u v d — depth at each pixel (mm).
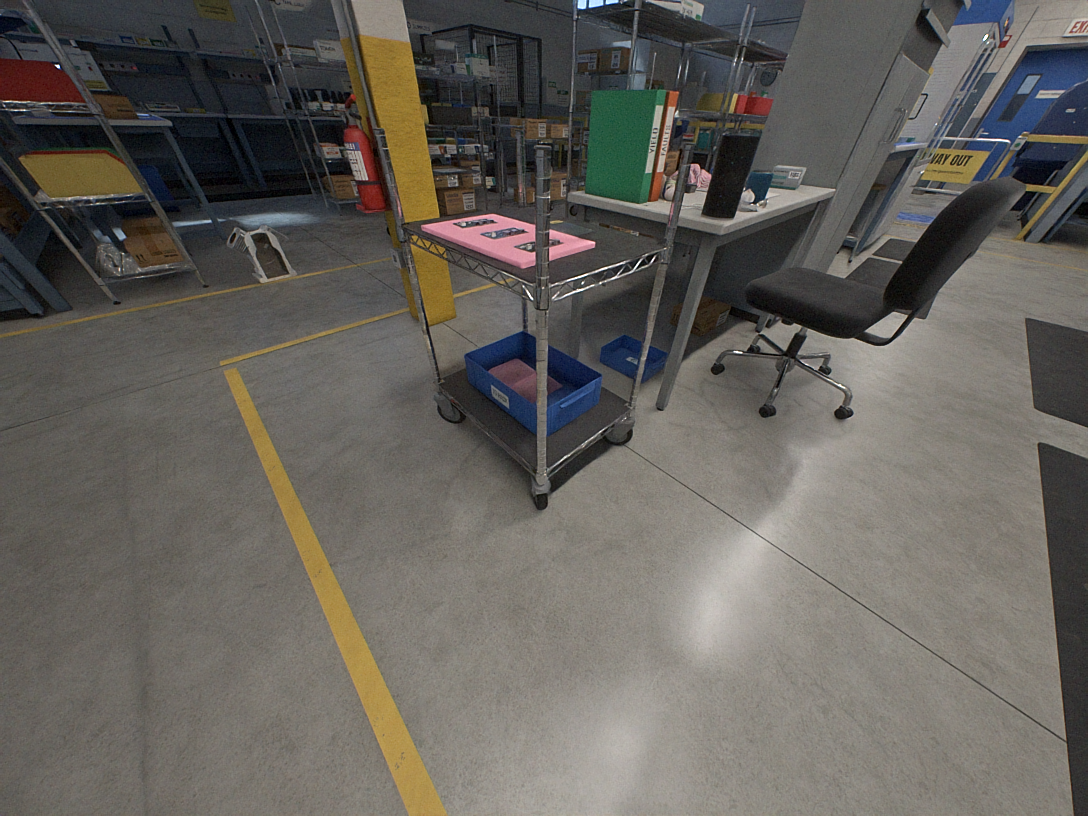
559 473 1241
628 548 1031
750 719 743
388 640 833
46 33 1619
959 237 957
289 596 901
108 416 1392
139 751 678
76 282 2391
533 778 667
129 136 2652
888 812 648
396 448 1308
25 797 629
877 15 1389
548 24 7610
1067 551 1058
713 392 1643
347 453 1281
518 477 1221
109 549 981
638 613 896
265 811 626
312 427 1380
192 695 745
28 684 750
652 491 1193
